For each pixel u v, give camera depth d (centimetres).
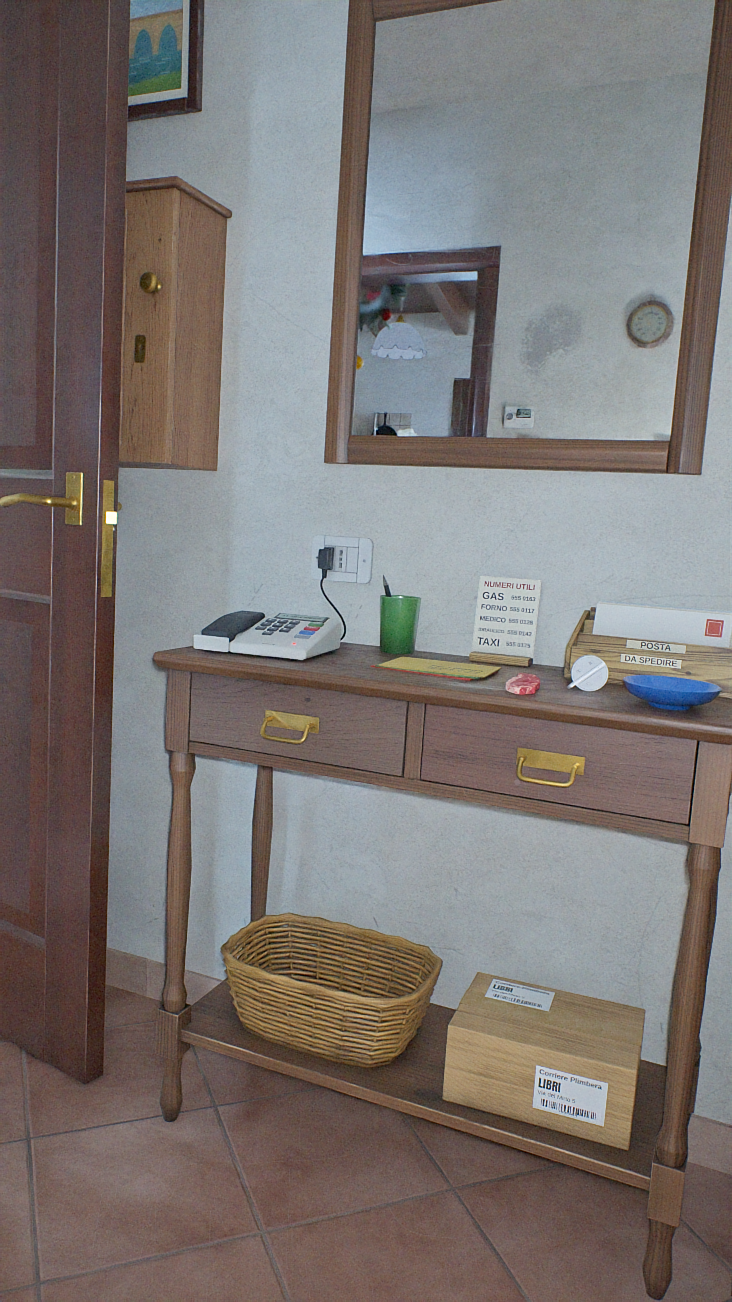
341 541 168.7
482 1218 139.1
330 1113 161.8
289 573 174.9
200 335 169.0
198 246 165.5
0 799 172.7
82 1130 153.4
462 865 166.7
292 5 163.6
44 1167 144.2
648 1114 138.8
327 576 170.5
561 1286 127.3
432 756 130.3
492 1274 128.6
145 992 197.4
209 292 170.1
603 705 120.1
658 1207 123.6
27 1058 172.6
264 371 172.8
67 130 148.1
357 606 170.0
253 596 178.5
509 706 122.1
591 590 152.9
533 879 161.7
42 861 168.0
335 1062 147.3
